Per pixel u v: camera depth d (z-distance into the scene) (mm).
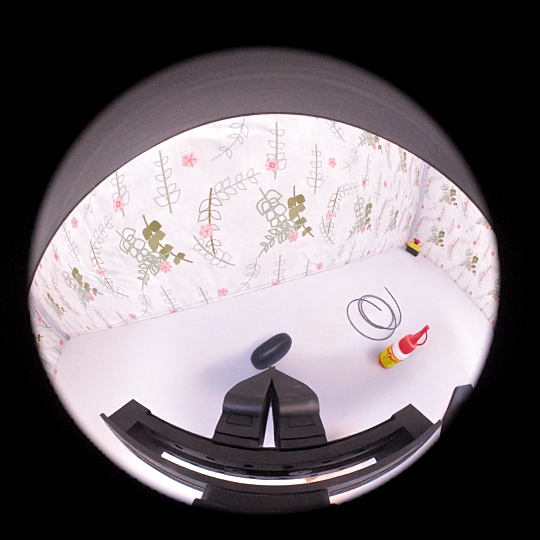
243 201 172
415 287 242
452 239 195
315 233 247
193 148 102
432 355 99
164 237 159
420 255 397
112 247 124
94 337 158
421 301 201
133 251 146
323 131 120
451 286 204
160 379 136
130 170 81
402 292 237
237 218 185
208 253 202
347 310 221
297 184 177
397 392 89
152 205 125
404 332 160
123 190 91
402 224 354
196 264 205
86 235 85
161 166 100
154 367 149
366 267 329
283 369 159
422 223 345
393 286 258
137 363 147
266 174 156
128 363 141
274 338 148
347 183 194
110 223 104
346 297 250
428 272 288
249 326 218
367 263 345
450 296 175
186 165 113
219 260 216
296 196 190
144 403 97
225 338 201
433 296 201
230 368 163
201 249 193
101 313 164
